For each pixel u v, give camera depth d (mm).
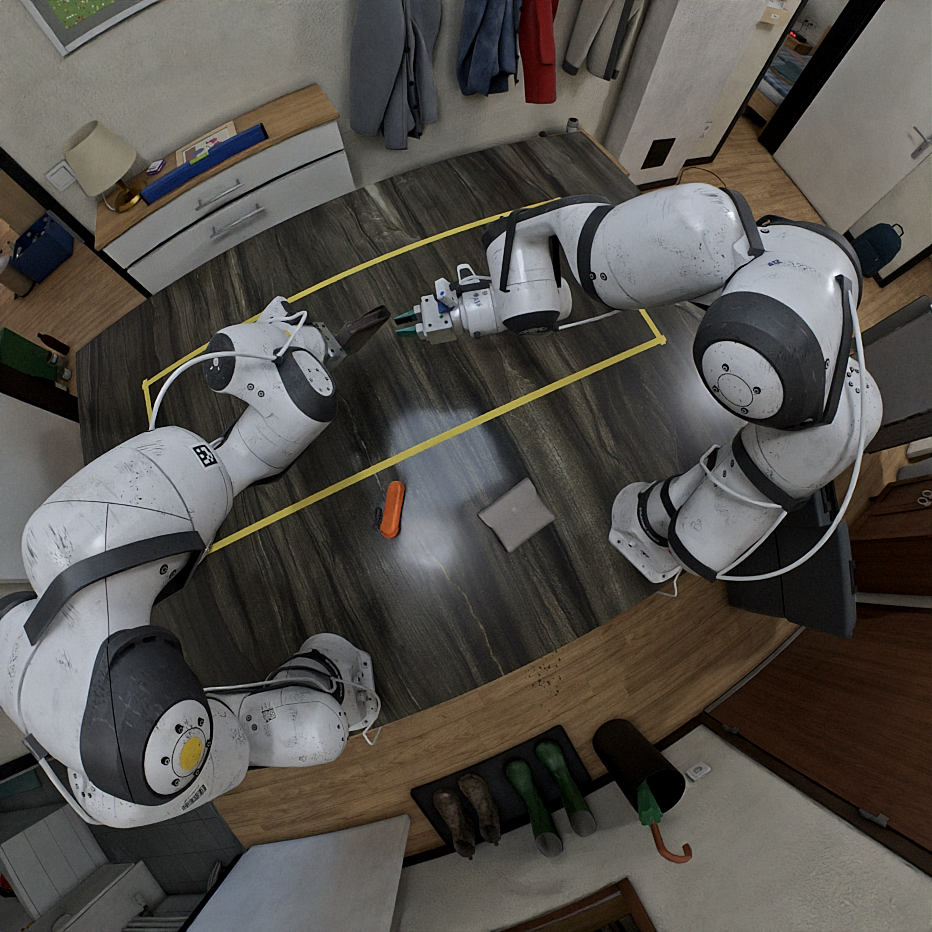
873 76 1084
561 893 868
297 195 1092
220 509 293
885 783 546
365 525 831
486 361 901
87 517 184
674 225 259
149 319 934
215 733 299
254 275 952
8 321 1899
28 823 970
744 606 1433
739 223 245
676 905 630
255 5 581
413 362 900
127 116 667
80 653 161
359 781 1420
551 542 826
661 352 911
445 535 828
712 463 528
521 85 1214
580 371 898
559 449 863
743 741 1128
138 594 209
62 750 132
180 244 1000
